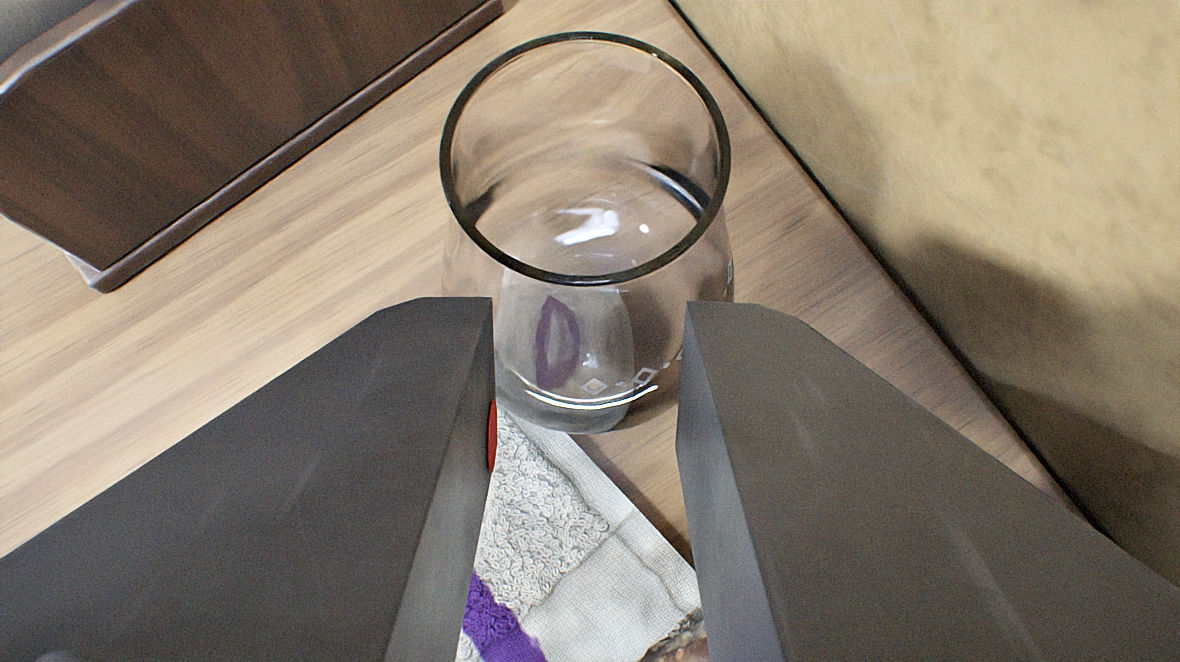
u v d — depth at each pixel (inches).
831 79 7.48
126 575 2.39
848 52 7.02
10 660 2.10
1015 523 2.71
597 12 9.28
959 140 6.37
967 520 2.71
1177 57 4.42
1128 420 6.42
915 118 6.70
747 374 3.61
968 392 7.85
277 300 8.32
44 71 6.07
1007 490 2.88
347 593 2.33
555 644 7.11
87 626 2.21
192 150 7.67
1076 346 6.48
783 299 8.19
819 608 2.31
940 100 6.31
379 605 2.28
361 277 8.37
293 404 3.30
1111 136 5.08
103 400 8.05
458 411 3.27
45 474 7.84
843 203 8.55
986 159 6.21
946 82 6.14
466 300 4.31
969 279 7.27
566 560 7.32
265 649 2.14
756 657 2.48
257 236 8.54
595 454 7.76
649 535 7.37
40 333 8.28
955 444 3.15
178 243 8.51
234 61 7.21
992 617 2.31
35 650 2.13
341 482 2.81
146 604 2.28
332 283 8.36
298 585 2.35
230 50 7.09
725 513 3.06
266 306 8.30
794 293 8.20
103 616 2.24
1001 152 6.02
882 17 6.38
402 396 3.37
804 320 8.11
